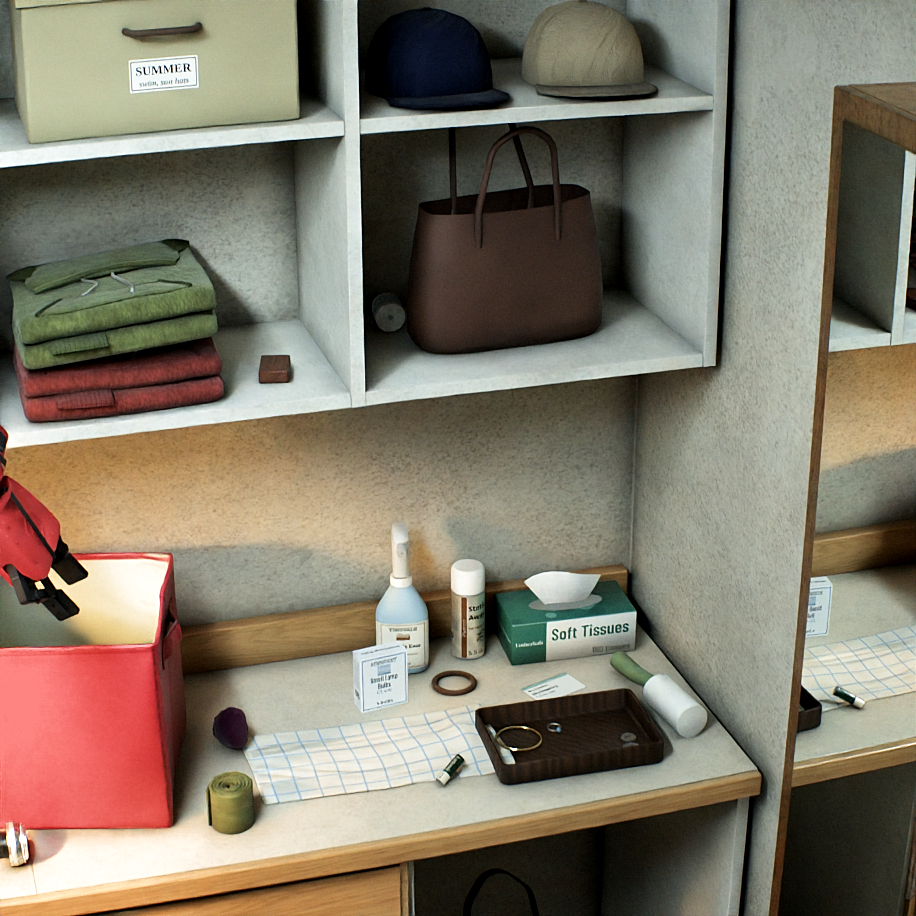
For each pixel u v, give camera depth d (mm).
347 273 2355
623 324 2661
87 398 2325
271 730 2677
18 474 2653
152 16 2178
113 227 2560
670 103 2394
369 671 2700
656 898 2975
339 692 2777
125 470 2701
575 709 2705
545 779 2551
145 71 2201
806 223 2275
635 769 2577
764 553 2513
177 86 2219
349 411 2772
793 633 2451
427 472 2849
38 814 2421
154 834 2431
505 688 2786
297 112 2278
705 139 2452
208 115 2245
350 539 2853
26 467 2653
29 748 2378
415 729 2676
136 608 2601
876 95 1865
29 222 2521
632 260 2762
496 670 2836
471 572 2811
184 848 2403
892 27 2005
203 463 2734
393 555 2748
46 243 2539
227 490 2761
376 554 2876
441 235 2482
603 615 2850
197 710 2728
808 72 2215
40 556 2103
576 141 2716
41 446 2648
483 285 2512
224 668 2838
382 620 2792
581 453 2916
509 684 2797
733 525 2604
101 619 2606
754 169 2398
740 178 2443
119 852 2392
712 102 2411
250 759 2603
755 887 2663
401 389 2435
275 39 2234
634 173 2711
